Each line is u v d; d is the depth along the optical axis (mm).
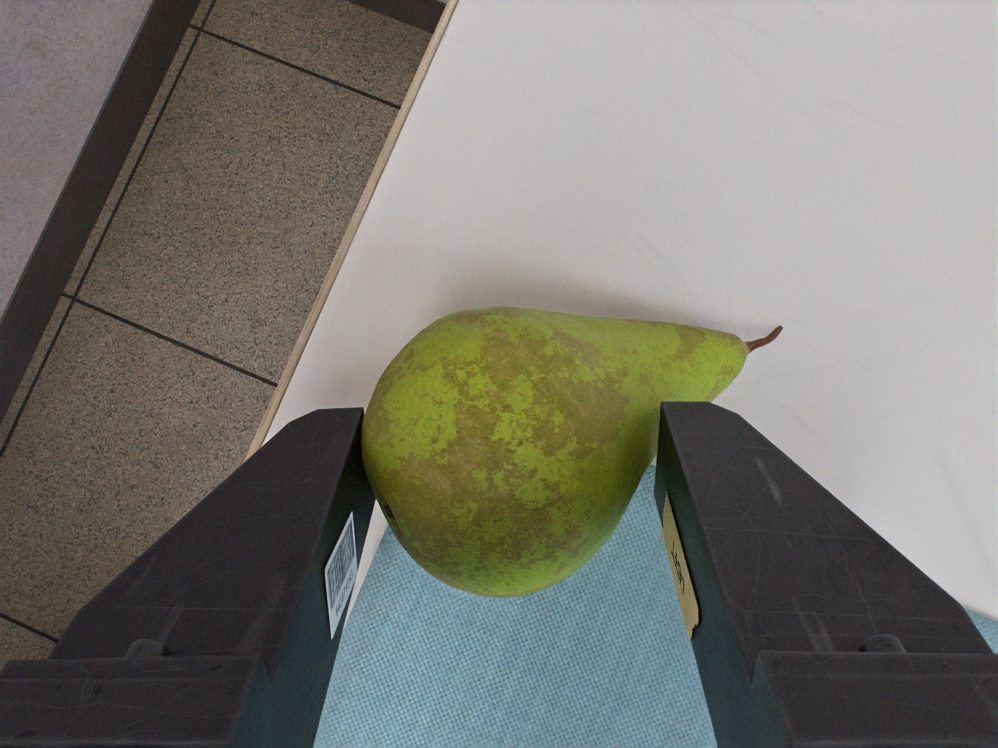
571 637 191
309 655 121
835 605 111
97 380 1083
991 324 197
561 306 201
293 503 137
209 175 1108
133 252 1100
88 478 1069
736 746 108
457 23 210
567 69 208
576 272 202
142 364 1083
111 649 109
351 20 1124
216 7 1134
